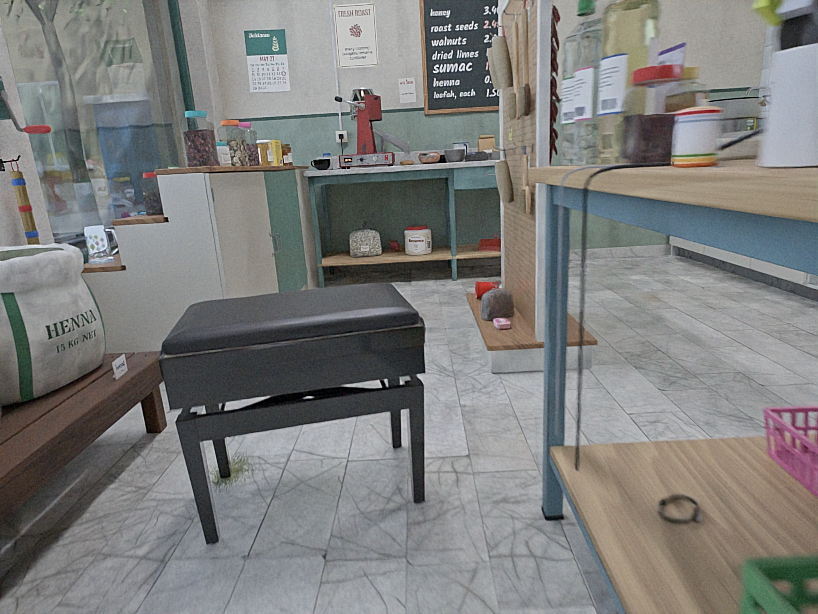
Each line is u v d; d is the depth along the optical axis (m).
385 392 1.186
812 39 0.425
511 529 1.186
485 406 1.787
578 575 1.044
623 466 1.060
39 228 1.937
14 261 1.290
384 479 1.404
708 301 2.849
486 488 1.340
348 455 1.534
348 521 1.245
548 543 1.136
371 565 1.103
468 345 2.390
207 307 1.253
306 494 1.359
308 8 3.719
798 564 0.510
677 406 1.708
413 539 1.173
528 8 1.904
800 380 1.840
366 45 3.779
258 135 3.952
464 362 2.191
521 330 2.173
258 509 1.310
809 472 0.944
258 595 1.042
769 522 0.878
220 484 1.424
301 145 3.970
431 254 3.786
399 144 3.611
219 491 1.394
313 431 1.686
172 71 3.651
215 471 1.490
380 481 1.396
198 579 1.093
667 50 0.907
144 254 2.047
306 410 1.153
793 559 0.515
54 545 1.223
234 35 3.769
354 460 1.504
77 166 7.391
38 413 1.302
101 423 1.383
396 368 1.169
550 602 0.985
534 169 1.005
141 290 2.086
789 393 1.750
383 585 1.049
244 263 2.315
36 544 1.230
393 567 1.094
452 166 3.464
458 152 3.545
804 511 0.900
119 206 9.324
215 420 1.111
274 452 1.573
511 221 2.481
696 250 3.747
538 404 1.778
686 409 1.684
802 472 0.964
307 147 3.974
